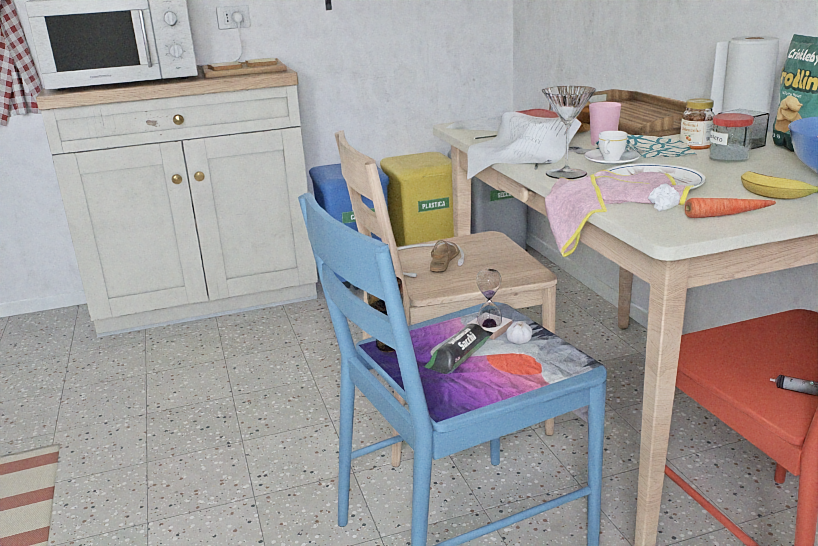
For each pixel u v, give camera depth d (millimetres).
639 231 1273
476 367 1479
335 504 1814
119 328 2730
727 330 1568
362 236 1192
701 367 1438
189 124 2500
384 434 2070
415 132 3181
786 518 1692
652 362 1357
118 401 2300
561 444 1987
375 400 1476
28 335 2757
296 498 1842
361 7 2931
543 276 1876
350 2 2912
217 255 2680
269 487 1885
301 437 2077
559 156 1742
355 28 2953
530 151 1756
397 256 1730
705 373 1417
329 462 1967
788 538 1636
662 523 1698
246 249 2713
